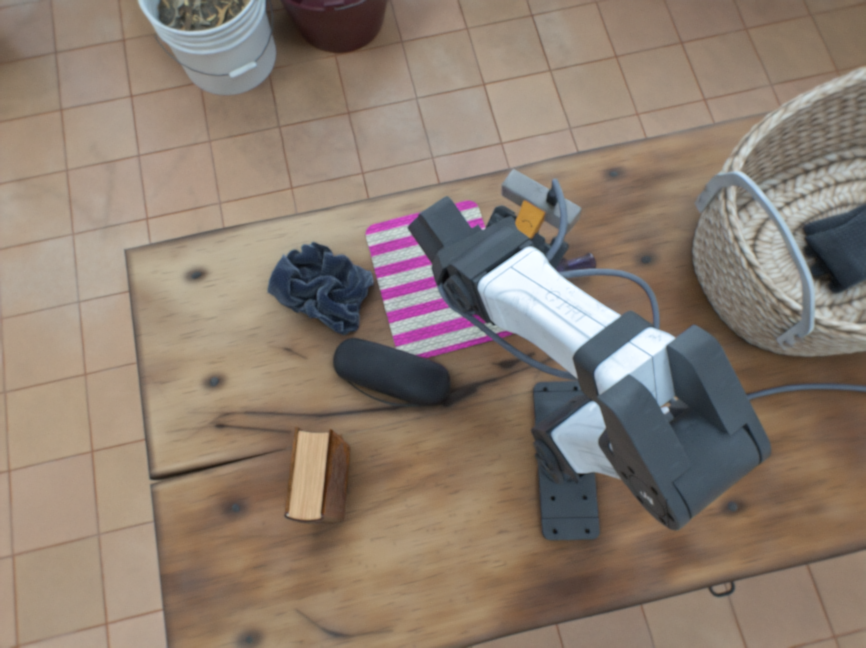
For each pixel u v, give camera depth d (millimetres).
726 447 476
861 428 878
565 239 959
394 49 1986
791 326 772
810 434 877
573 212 728
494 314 609
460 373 904
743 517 847
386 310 928
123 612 1550
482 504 855
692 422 491
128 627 1540
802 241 942
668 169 988
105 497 1624
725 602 1543
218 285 944
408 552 839
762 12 2010
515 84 1948
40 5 2043
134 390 1699
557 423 711
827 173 971
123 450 1656
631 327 494
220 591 827
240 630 815
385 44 1992
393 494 860
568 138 1895
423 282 939
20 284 1784
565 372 629
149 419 890
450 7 2027
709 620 1532
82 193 1860
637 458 464
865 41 1976
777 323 789
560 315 532
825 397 890
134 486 1631
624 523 846
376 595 825
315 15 1787
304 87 1952
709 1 2023
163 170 1878
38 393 1699
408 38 1997
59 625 1543
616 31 1996
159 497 861
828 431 877
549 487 849
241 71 1838
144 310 934
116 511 1614
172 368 910
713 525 844
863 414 883
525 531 844
